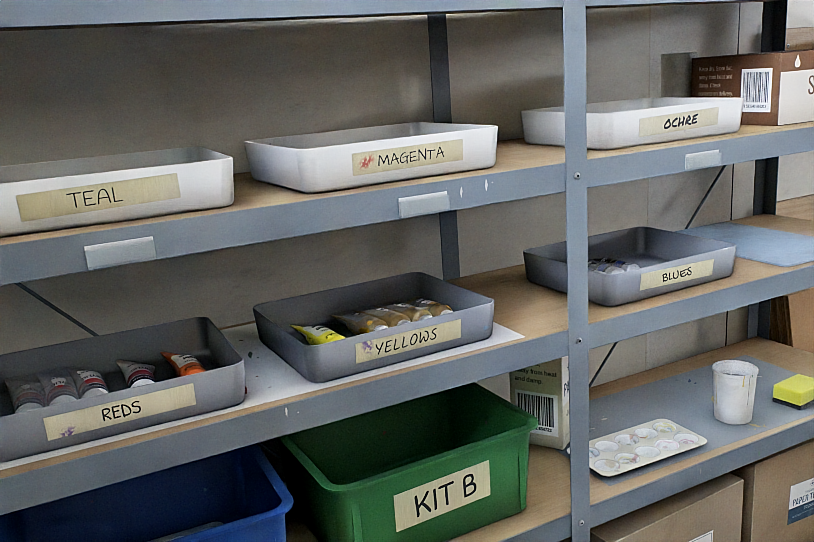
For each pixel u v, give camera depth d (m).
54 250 0.776
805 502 1.544
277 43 1.213
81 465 0.831
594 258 1.361
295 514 1.244
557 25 1.447
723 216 1.760
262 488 1.100
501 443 1.143
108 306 1.176
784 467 1.489
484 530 1.165
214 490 1.213
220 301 1.255
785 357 1.722
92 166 1.012
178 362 0.999
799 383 1.503
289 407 0.932
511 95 1.432
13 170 0.976
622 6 1.452
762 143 1.221
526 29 1.418
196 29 1.153
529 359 1.090
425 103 1.353
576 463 1.171
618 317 1.153
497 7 0.952
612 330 1.153
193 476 1.195
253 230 0.867
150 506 1.173
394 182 0.979
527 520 1.182
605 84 1.528
